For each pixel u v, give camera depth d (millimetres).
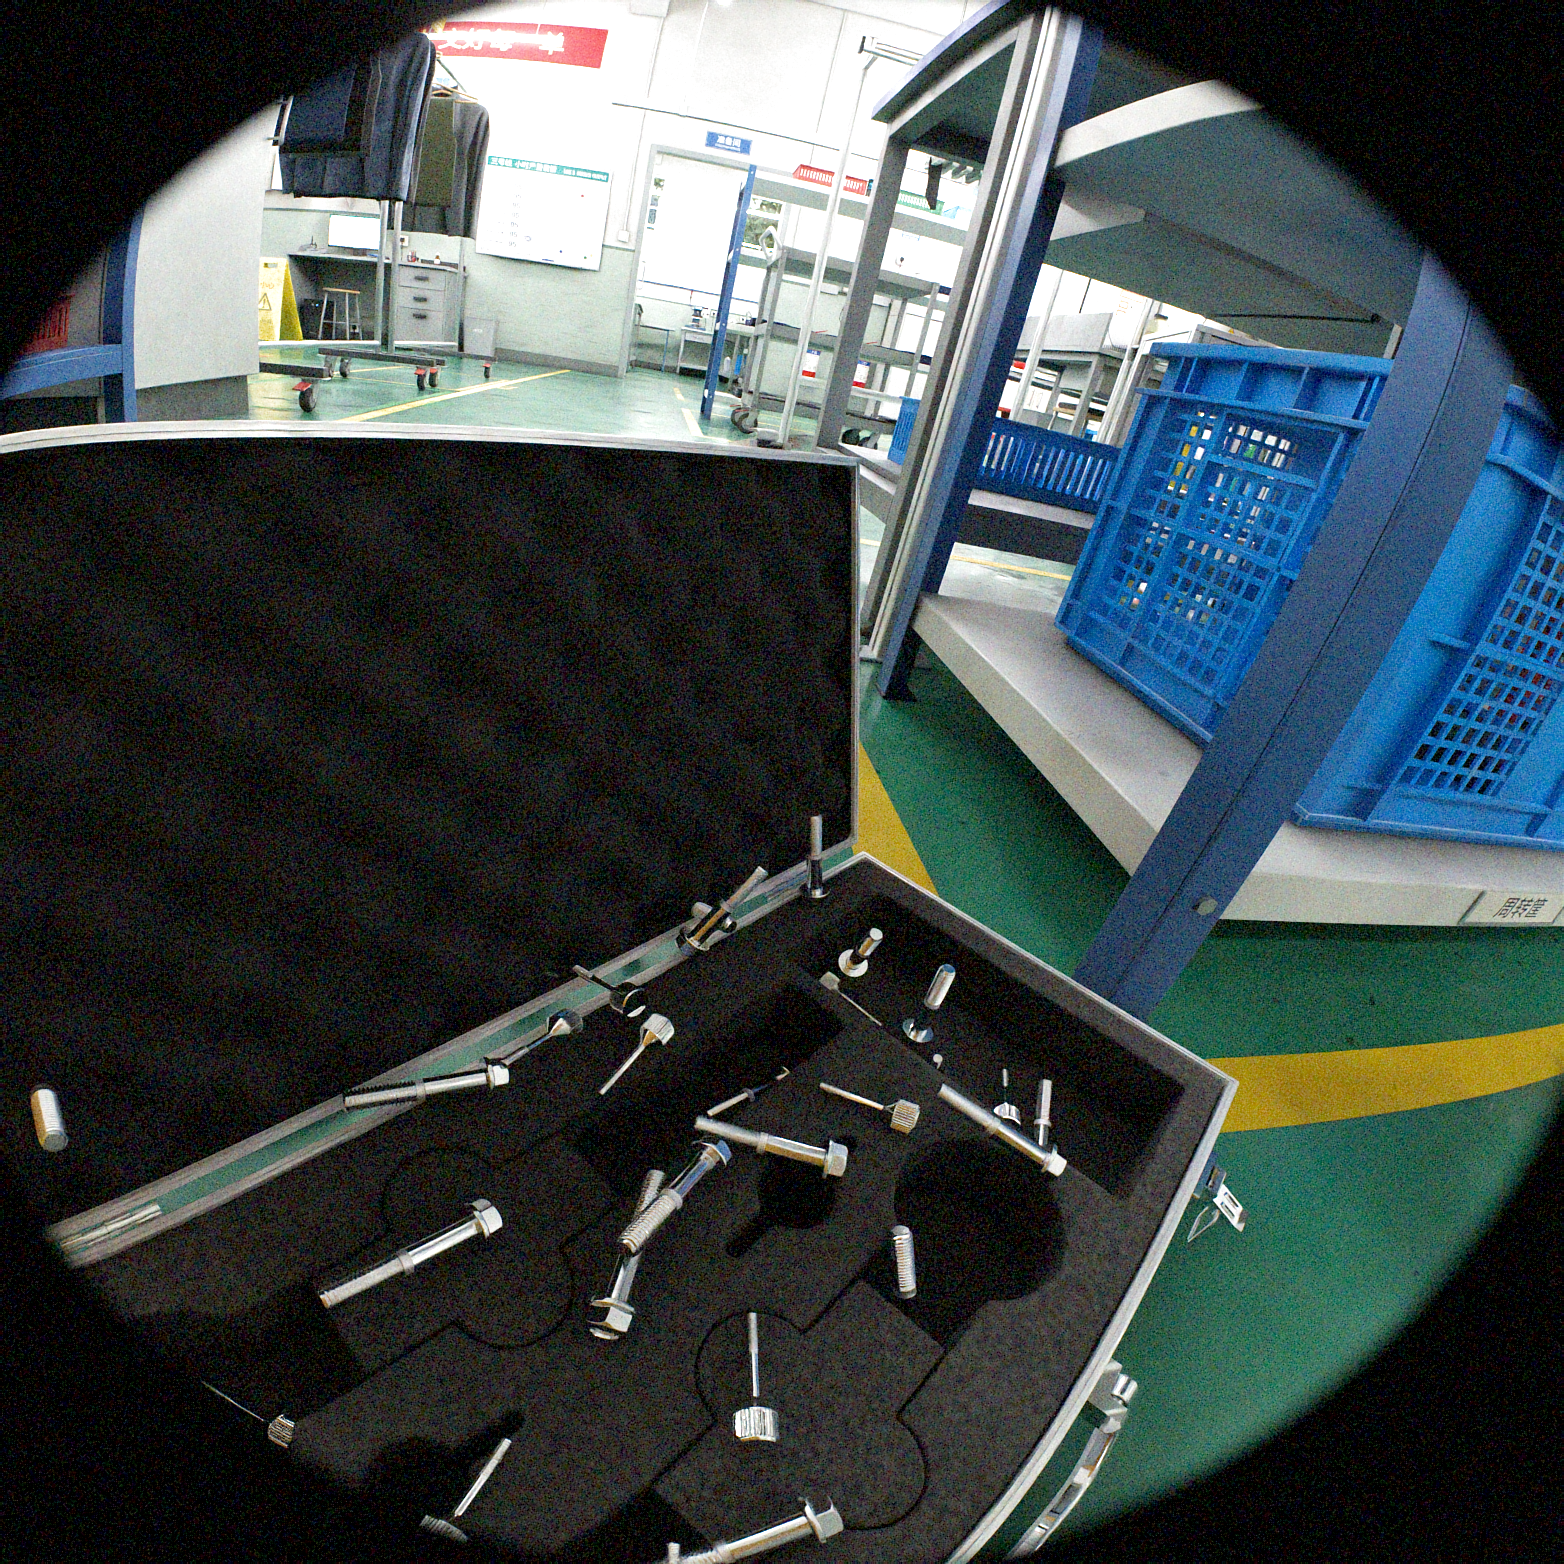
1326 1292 284
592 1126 265
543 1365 182
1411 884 398
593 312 6591
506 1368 179
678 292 11917
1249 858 355
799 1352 198
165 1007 198
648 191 6074
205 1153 202
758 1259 220
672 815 325
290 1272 187
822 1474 169
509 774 266
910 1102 272
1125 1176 302
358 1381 194
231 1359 187
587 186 5983
